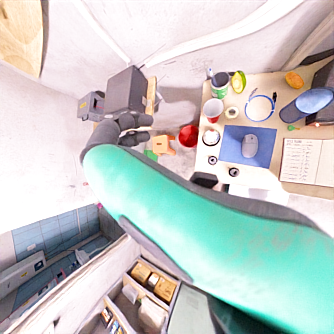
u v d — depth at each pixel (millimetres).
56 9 215
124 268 1424
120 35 260
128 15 211
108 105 447
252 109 366
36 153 512
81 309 813
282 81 301
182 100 663
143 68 411
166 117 992
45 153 556
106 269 1101
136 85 400
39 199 545
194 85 501
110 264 1160
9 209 428
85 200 849
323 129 262
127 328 817
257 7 185
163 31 248
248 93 366
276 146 337
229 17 200
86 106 521
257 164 372
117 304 1176
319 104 213
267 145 350
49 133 559
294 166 305
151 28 240
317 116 242
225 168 434
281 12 182
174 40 275
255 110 361
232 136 410
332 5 192
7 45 295
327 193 266
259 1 180
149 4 192
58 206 654
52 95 527
